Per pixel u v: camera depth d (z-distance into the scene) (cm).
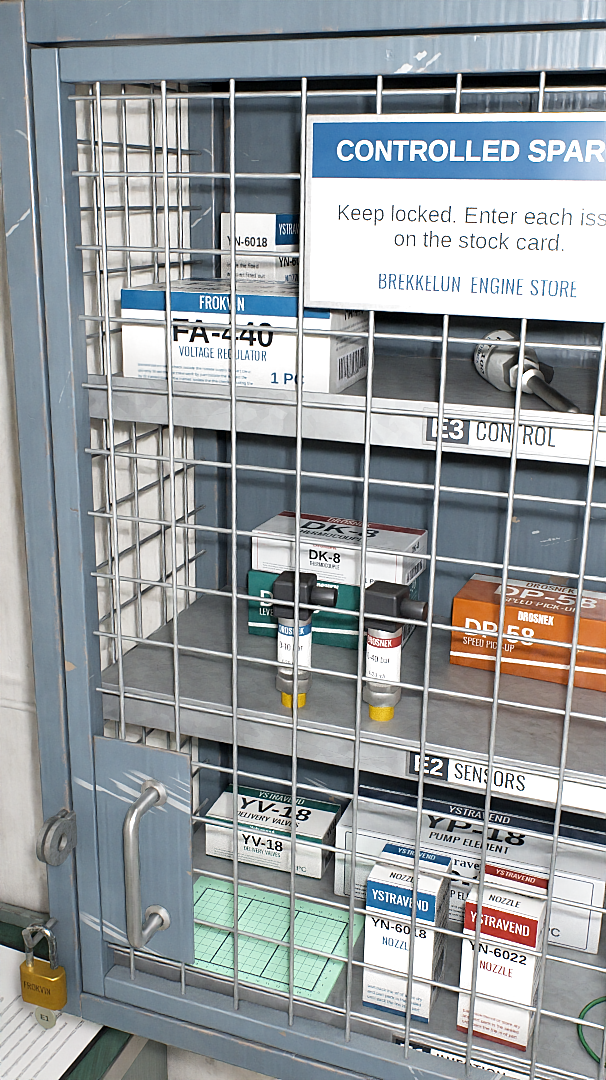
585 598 96.7
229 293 81.0
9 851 141.7
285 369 81.2
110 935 94.1
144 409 82.2
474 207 66.1
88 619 85.7
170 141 106.8
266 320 80.5
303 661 88.1
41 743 90.4
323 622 101.4
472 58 63.8
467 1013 90.8
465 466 104.4
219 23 68.4
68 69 73.0
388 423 75.6
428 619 75.6
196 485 112.9
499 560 105.8
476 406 73.1
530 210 65.0
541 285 66.0
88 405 81.9
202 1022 92.9
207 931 103.2
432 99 96.1
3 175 76.8
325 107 99.6
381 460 107.2
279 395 78.0
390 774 83.5
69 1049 121.5
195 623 106.8
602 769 80.7
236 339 81.7
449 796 115.1
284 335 80.4
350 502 109.7
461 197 66.2
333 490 110.0
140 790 88.4
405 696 91.9
